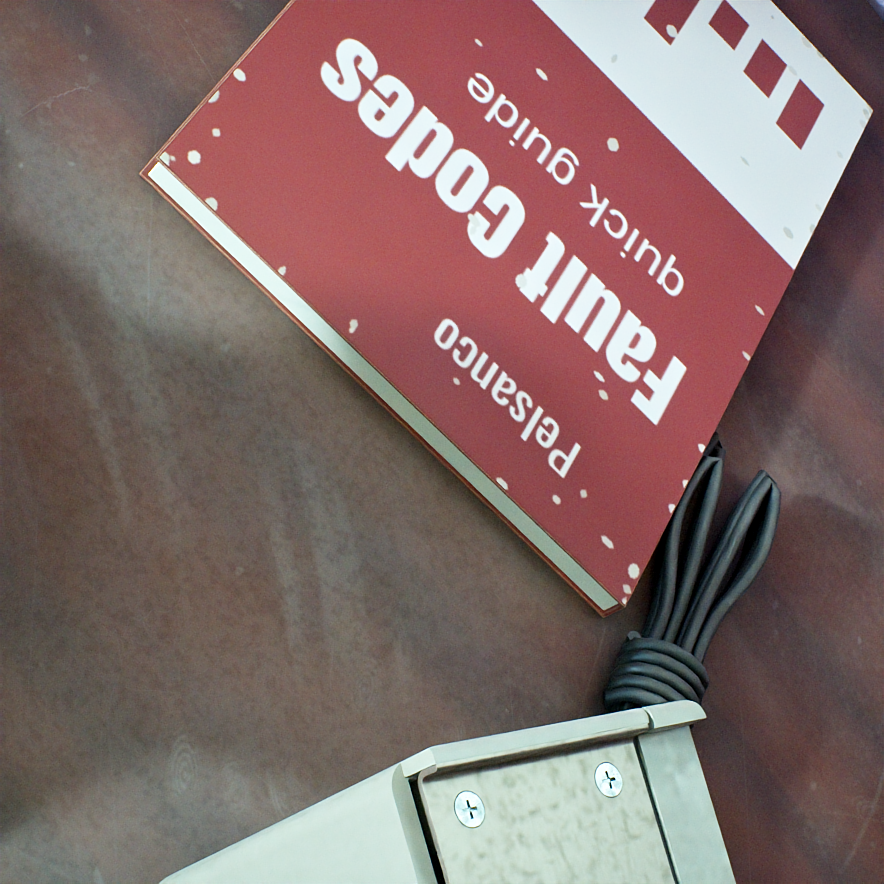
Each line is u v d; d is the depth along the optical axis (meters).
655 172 0.586
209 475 0.475
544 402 0.530
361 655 0.482
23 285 0.464
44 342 0.462
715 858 0.364
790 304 0.613
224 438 0.481
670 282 0.573
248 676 0.462
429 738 0.484
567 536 0.519
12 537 0.440
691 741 0.371
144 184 0.493
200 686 0.454
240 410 0.486
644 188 0.580
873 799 0.561
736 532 0.547
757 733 0.545
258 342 0.496
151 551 0.459
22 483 0.446
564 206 0.559
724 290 0.585
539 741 0.345
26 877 0.415
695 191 0.593
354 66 0.533
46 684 0.433
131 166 0.492
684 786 0.366
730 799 0.531
